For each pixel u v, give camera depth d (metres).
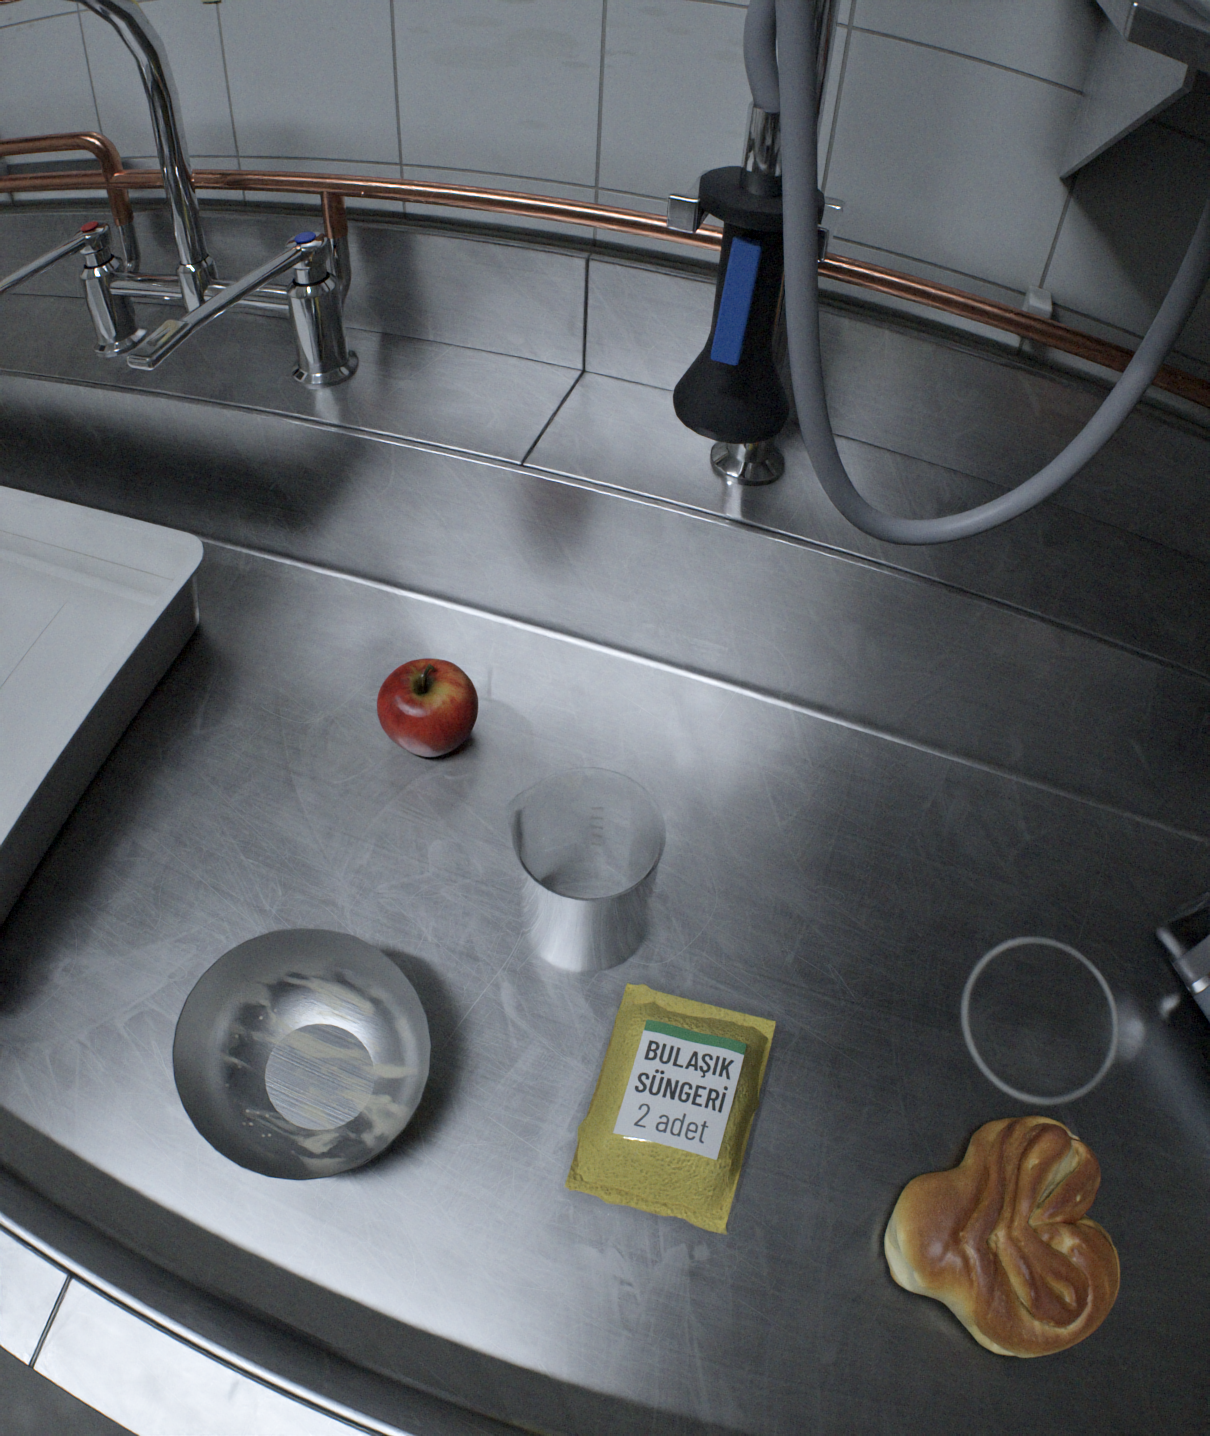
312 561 0.792
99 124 0.641
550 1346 0.475
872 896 0.643
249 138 0.630
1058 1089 0.565
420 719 0.648
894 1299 0.491
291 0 0.523
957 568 0.611
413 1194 0.522
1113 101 0.343
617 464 0.652
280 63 0.569
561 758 0.697
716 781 0.691
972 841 0.669
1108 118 0.351
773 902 0.639
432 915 0.625
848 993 0.604
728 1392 0.461
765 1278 0.501
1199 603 0.611
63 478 0.817
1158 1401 0.438
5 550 0.793
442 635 0.756
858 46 0.460
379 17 0.525
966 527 0.485
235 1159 0.476
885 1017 0.595
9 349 0.750
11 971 0.580
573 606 0.733
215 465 0.738
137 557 0.736
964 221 0.529
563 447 0.660
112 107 0.625
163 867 0.633
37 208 0.724
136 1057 0.556
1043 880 0.653
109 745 0.673
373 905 0.627
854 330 0.610
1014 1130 0.520
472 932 0.620
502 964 0.608
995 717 0.668
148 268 0.748
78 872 0.626
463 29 0.521
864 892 0.645
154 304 0.781
